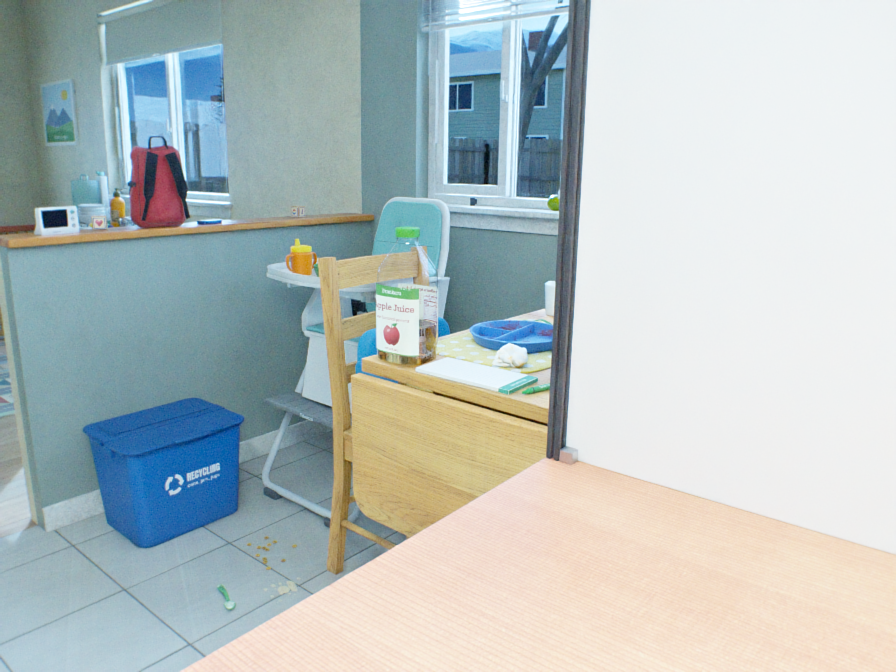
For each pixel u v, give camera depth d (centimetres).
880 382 69.4
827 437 73.5
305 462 270.2
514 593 64.5
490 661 55.4
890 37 63.6
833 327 71.3
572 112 84.0
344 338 182.9
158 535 208.1
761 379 76.9
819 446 74.2
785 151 71.3
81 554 202.5
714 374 80.2
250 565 199.9
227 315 254.0
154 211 225.8
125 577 192.0
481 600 63.4
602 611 62.0
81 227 400.1
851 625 59.8
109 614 175.7
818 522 75.6
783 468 77.0
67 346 211.1
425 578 66.7
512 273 259.5
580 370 91.4
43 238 198.6
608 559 70.4
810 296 72.2
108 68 439.6
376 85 286.8
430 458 129.3
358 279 186.7
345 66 296.3
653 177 80.7
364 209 303.7
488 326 162.1
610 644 57.6
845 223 68.9
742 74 72.6
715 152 75.8
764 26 70.4
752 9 70.8
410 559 69.9
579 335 90.6
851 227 68.7
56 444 213.1
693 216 78.6
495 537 74.3
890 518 70.8
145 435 207.9
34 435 207.5
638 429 87.6
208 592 186.5
